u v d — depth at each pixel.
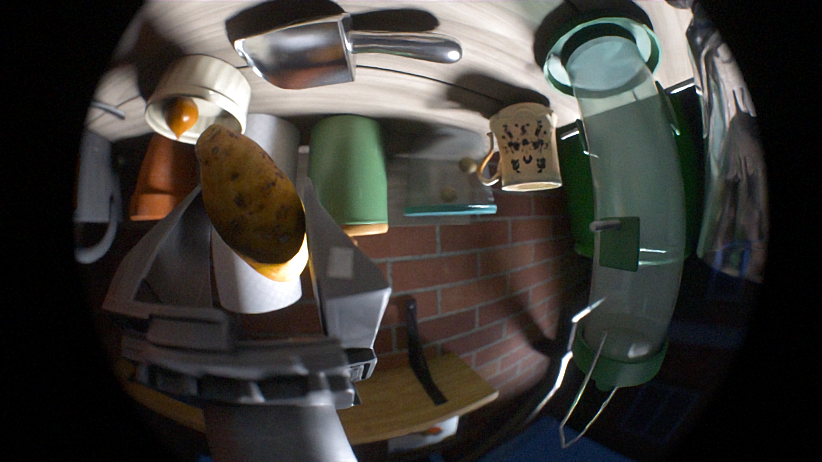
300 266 0.107
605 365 0.069
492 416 0.526
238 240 0.071
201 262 0.061
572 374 0.797
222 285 0.154
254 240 0.076
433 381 0.346
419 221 0.413
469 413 0.482
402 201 0.401
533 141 0.178
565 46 0.093
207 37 0.051
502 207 0.530
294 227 0.093
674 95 0.172
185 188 0.152
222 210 0.062
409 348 0.408
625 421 0.978
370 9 0.081
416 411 0.259
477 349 0.490
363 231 0.223
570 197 0.489
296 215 0.094
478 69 0.145
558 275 0.646
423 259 0.436
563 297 0.668
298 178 0.325
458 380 0.343
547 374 0.512
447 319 0.455
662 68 0.063
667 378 0.754
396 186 0.397
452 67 0.145
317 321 0.343
